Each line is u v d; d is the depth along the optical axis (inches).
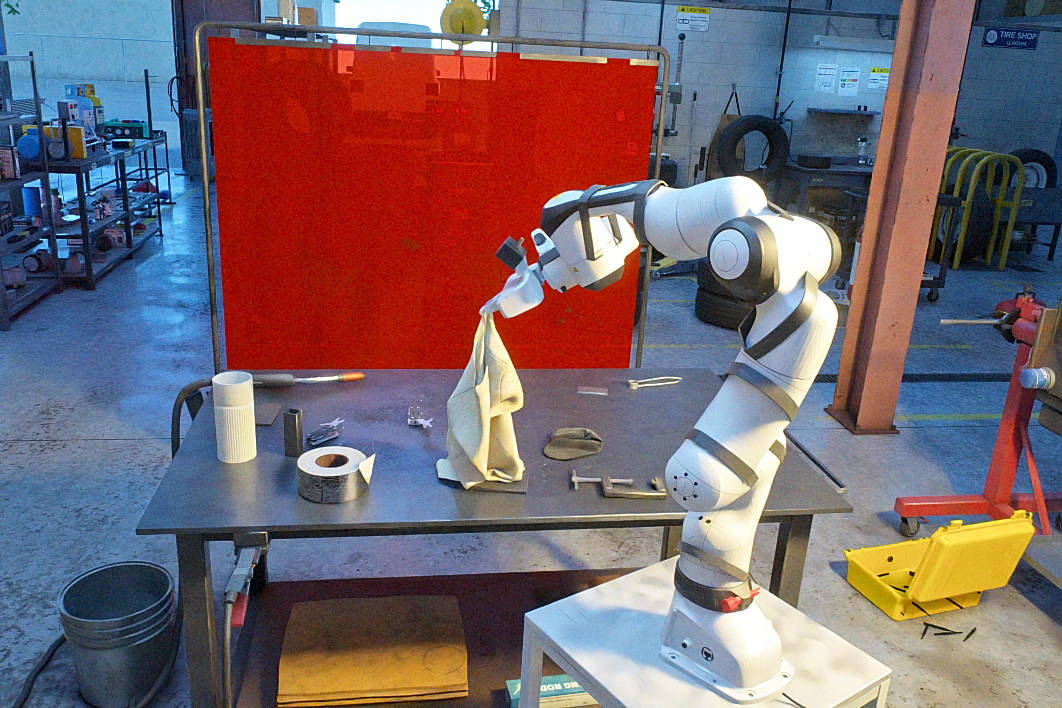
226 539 64.50
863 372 178.19
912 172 158.09
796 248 46.03
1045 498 135.27
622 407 87.63
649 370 98.92
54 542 121.05
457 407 67.73
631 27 327.58
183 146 479.59
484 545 126.19
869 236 171.93
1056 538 121.94
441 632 87.74
